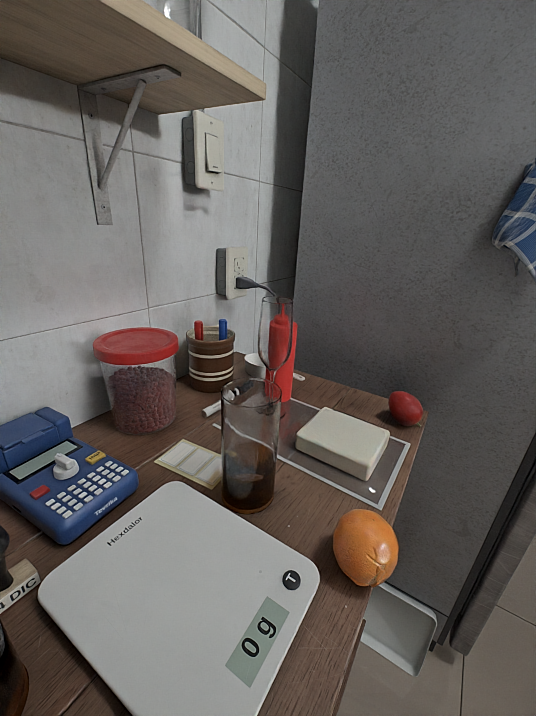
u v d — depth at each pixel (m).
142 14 0.269
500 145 0.552
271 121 0.760
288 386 0.633
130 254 0.541
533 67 0.504
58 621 0.267
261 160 0.766
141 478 0.439
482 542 0.793
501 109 0.538
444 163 0.601
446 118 0.579
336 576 0.333
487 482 0.742
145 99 0.450
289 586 0.302
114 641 0.257
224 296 0.779
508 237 0.518
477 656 1.019
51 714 0.230
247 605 0.287
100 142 0.452
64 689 0.242
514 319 0.619
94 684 0.246
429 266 0.667
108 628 0.264
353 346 0.812
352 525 0.317
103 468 0.401
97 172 0.459
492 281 0.618
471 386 0.696
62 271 0.458
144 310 0.594
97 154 0.453
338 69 0.643
